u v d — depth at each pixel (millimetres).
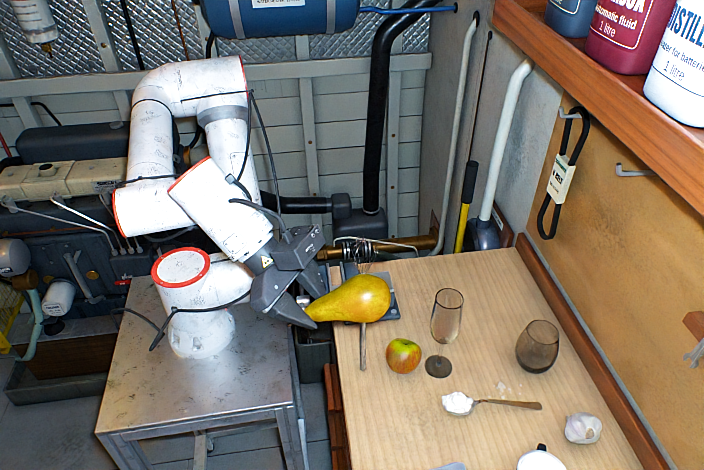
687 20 564
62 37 1800
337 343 1104
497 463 898
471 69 1574
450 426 953
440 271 1273
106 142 1820
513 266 1284
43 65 1852
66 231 1735
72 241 1760
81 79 1836
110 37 1807
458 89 1620
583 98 664
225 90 1048
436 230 2148
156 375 1057
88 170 1723
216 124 1051
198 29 1849
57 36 1733
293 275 739
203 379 1048
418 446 924
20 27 1691
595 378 1011
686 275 745
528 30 795
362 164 2309
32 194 1689
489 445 924
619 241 896
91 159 1856
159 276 986
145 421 977
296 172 2284
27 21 1652
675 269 767
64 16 1757
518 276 1257
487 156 1514
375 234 2294
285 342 1119
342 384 1026
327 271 1133
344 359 1072
